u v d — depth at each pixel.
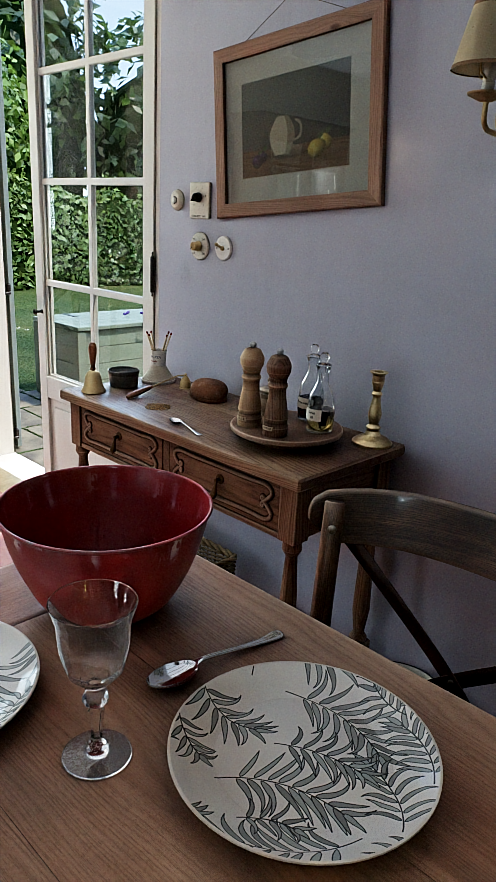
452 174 1.429
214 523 2.201
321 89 1.607
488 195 1.384
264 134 1.753
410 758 0.688
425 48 1.419
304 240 1.735
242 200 1.848
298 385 1.839
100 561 0.792
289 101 1.678
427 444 1.593
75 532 1.029
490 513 1.014
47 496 1.003
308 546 1.925
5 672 0.791
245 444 1.559
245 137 1.799
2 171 3.401
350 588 1.843
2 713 0.719
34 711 0.746
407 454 1.636
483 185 1.388
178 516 1.016
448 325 1.500
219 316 2.006
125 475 1.048
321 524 1.119
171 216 2.073
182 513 1.011
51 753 0.690
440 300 1.502
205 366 2.091
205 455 1.551
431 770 0.664
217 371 2.056
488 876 0.580
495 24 1.149
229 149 1.847
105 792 0.646
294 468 1.424
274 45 1.664
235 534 2.138
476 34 1.166
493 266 1.404
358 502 1.110
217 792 0.640
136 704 0.765
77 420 1.956
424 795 0.637
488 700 1.604
